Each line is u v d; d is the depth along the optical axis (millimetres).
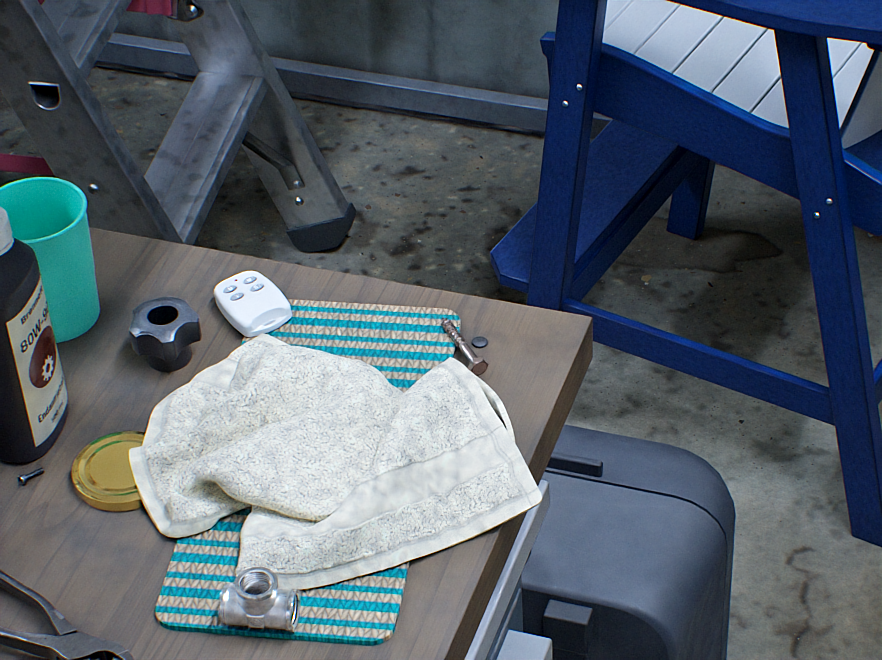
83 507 1447
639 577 2062
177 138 2769
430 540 1403
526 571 2075
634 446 2188
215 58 2862
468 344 1558
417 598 1378
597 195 2767
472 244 3059
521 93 3224
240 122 2791
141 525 1433
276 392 1465
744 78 2408
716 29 2457
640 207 2783
